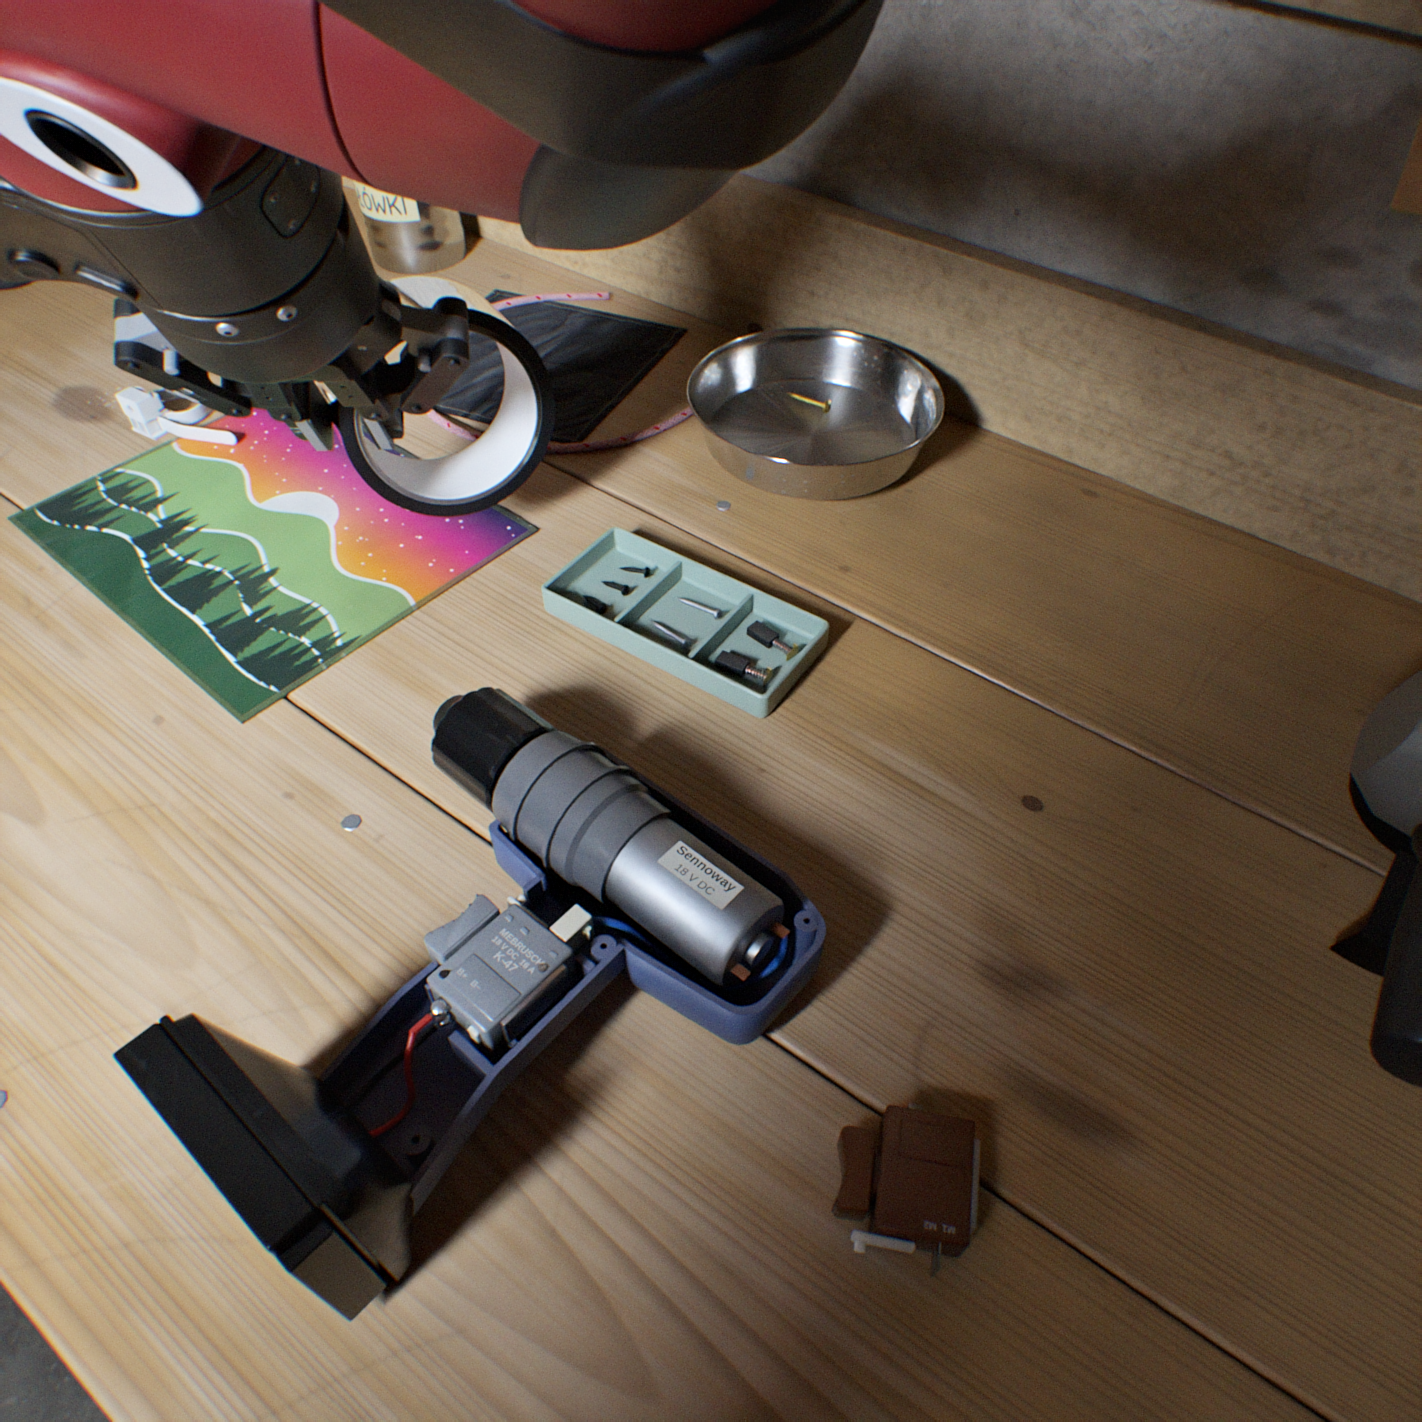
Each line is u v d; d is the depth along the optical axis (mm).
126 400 574
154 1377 282
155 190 189
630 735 447
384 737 442
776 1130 334
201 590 500
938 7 501
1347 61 417
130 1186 316
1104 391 554
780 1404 283
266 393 375
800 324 651
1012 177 533
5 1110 330
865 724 455
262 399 380
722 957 329
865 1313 299
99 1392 279
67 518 536
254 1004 358
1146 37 456
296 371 322
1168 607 513
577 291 724
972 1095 344
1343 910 396
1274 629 505
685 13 108
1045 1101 343
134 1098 335
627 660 478
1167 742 453
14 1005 355
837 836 414
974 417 616
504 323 445
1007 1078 348
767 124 129
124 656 471
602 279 731
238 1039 280
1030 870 405
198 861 397
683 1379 286
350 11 125
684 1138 332
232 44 145
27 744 434
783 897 372
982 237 564
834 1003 365
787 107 128
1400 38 401
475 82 126
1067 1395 285
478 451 516
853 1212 307
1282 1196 323
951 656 486
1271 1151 333
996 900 396
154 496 550
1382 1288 305
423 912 385
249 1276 300
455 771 386
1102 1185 325
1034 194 532
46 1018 352
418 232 714
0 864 394
